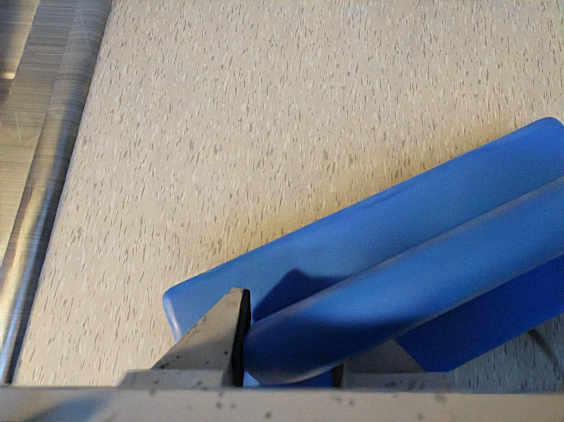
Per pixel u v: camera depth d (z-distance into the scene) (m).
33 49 0.200
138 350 0.159
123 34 0.204
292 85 0.193
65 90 0.190
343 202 0.175
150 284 0.167
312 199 0.176
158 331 0.161
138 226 0.174
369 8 0.204
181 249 0.171
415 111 0.187
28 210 0.173
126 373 0.080
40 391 0.056
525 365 0.154
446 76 0.192
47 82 0.194
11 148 0.184
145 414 0.053
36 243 0.170
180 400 0.055
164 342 0.160
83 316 0.164
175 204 0.177
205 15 0.206
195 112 0.190
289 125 0.186
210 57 0.198
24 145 0.184
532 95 0.187
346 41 0.199
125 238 0.173
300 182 0.178
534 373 0.153
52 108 0.188
